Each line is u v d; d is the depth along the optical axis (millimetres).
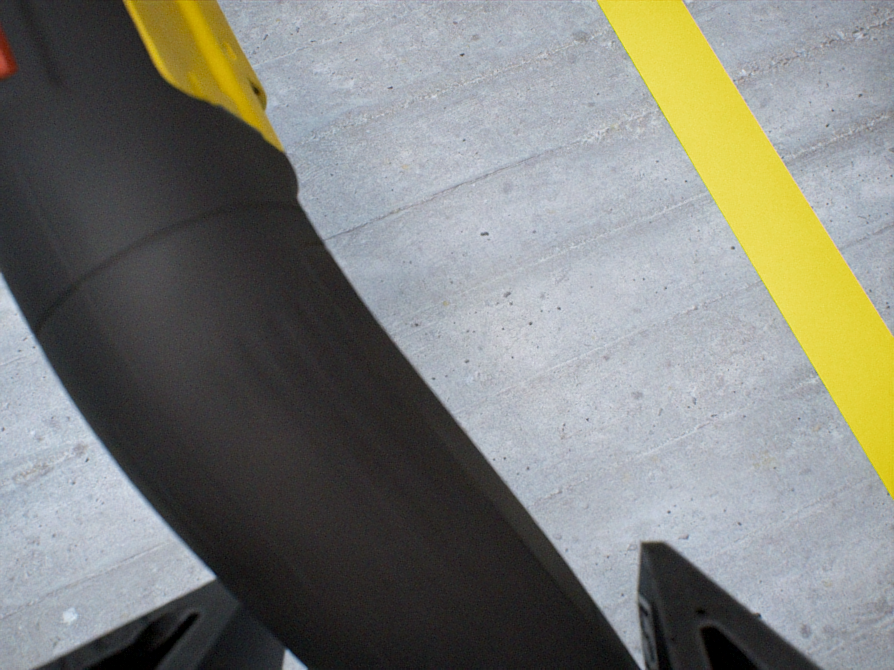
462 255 318
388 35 347
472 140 334
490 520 110
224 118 108
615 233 324
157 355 90
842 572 288
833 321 317
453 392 301
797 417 305
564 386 304
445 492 104
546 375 305
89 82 97
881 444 303
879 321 318
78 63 98
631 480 294
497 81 343
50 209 93
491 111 339
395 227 320
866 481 299
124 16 105
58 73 96
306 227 112
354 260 315
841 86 351
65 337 93
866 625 283
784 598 285
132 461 96
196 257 92
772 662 104
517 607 107
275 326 94
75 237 92
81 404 97
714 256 323
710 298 318
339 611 98
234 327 92
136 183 93
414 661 101
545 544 124
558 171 332
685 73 349
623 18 356
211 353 91
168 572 277
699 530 290
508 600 107
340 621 99
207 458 92
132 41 103
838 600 285
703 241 325
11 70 96
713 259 323
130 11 107
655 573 119
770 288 320
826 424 305
